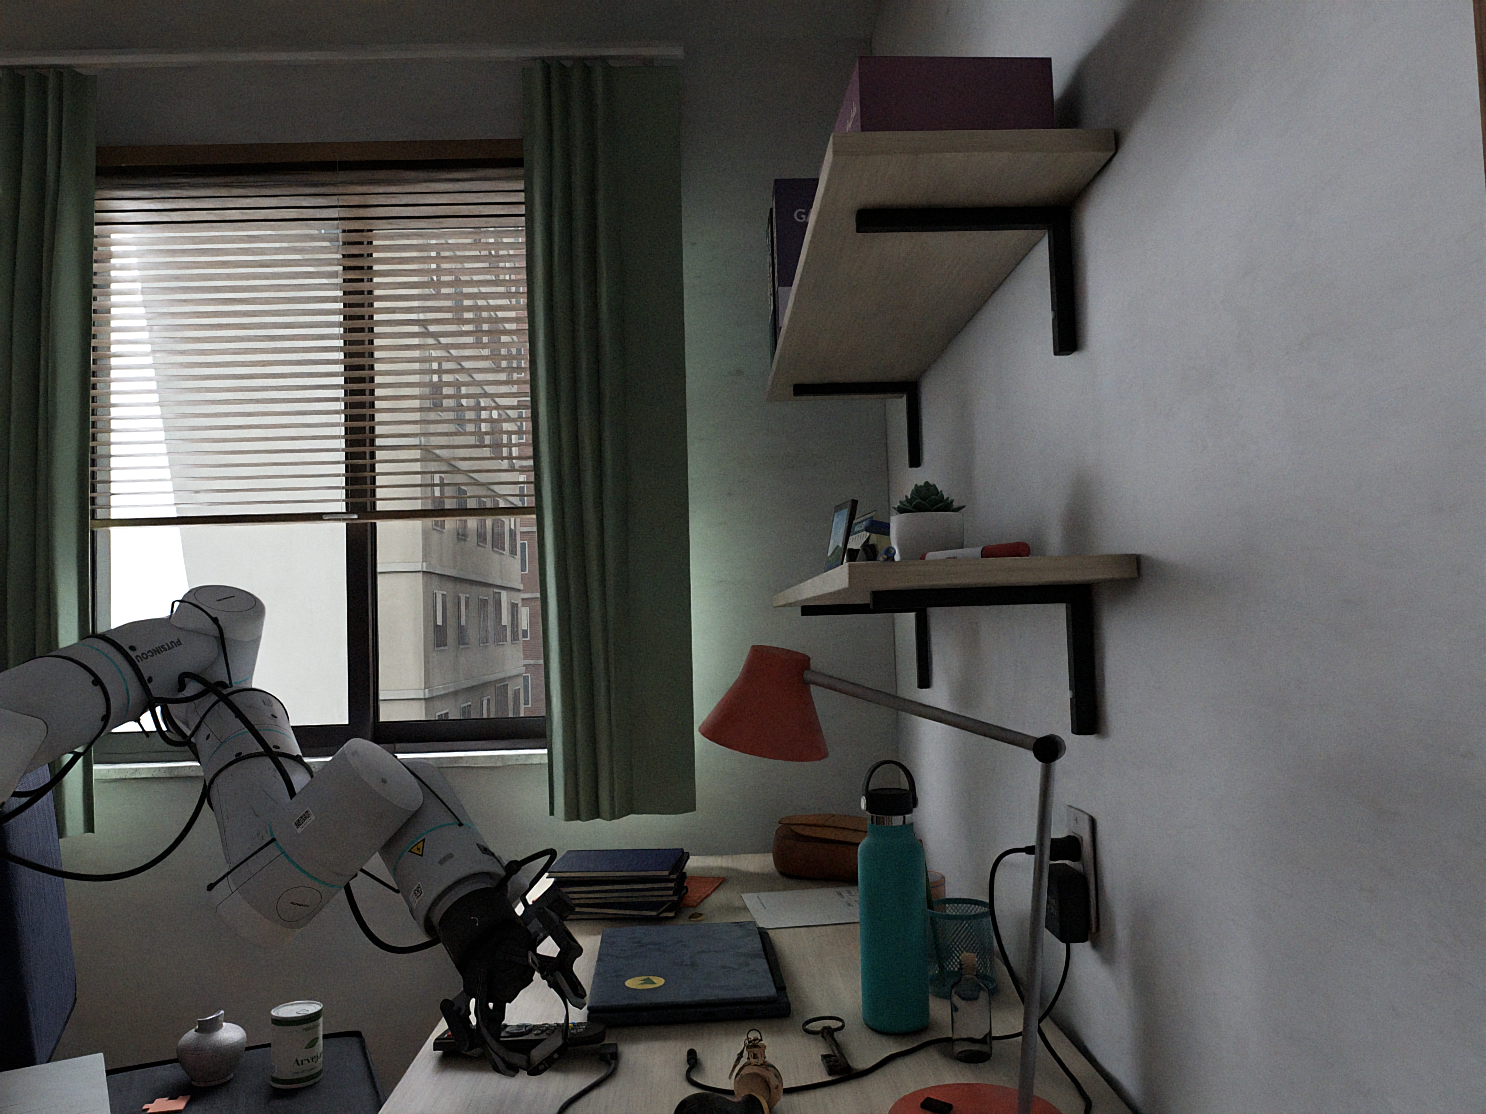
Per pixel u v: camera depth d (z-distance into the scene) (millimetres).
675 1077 1102
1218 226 822
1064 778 1220
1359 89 642
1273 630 760
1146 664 982
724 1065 1128
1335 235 672
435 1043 1170
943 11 1683
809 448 2302
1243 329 789
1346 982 683
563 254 2138
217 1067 1720
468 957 1100
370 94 2308
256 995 2203
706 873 2008
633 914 1684
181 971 2200
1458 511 569
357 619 2285
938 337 1652
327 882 1129
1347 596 671
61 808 2037
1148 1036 1002
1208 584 857
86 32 2228
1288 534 737
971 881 1674
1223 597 832
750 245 2321
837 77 2347
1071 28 1123
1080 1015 1188
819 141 2338
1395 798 629
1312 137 693
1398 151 609
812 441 2303
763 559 2287
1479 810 560
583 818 2076
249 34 2258
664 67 2203
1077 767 1175
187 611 1344
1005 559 981
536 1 2176
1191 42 856
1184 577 899
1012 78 1089
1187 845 908
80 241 2132
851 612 1926
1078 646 1110
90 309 2137
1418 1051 614
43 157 2144
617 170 2189
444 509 2237
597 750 2106
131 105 2288
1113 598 1057
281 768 1172
